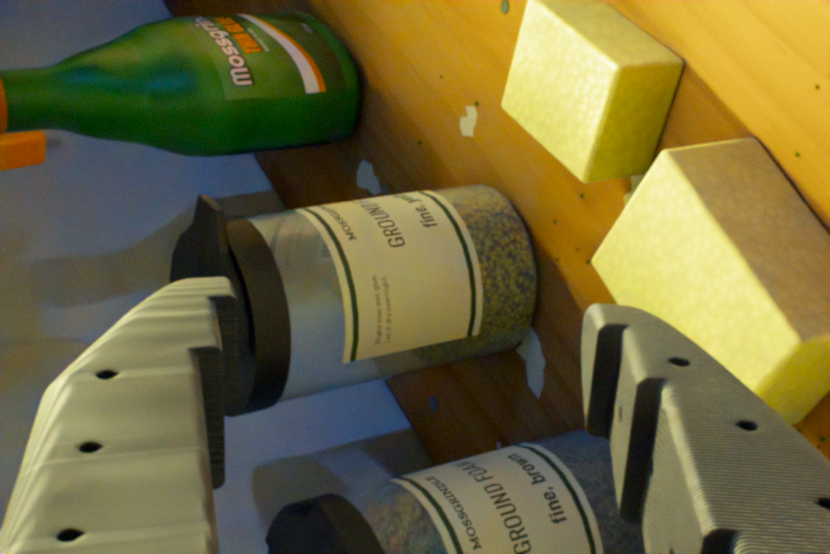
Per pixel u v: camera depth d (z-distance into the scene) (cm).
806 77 41.8
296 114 63.2
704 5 45.0
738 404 10.5
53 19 81.3
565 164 47.6
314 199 71.2
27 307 64.9
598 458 51.1
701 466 9.7
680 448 10.0
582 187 51.8
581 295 52.8
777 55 42.6
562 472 49.8
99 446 9.6
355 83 64.5
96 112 60.3
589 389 12.2
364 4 63.9
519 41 48.9
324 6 67.3
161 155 75.4
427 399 64.1
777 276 39.6
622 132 46.3
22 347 63.2
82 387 10.3
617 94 45.1
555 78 47.4
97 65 60.5
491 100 56.1
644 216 42.9
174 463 9.4
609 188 50.4
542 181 53.9
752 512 9.2
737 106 44.3
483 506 47.6
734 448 9.9
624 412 11.4
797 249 40.7
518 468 49.6
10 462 58.6
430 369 63.4
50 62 78.4
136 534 8.7
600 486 50.1
